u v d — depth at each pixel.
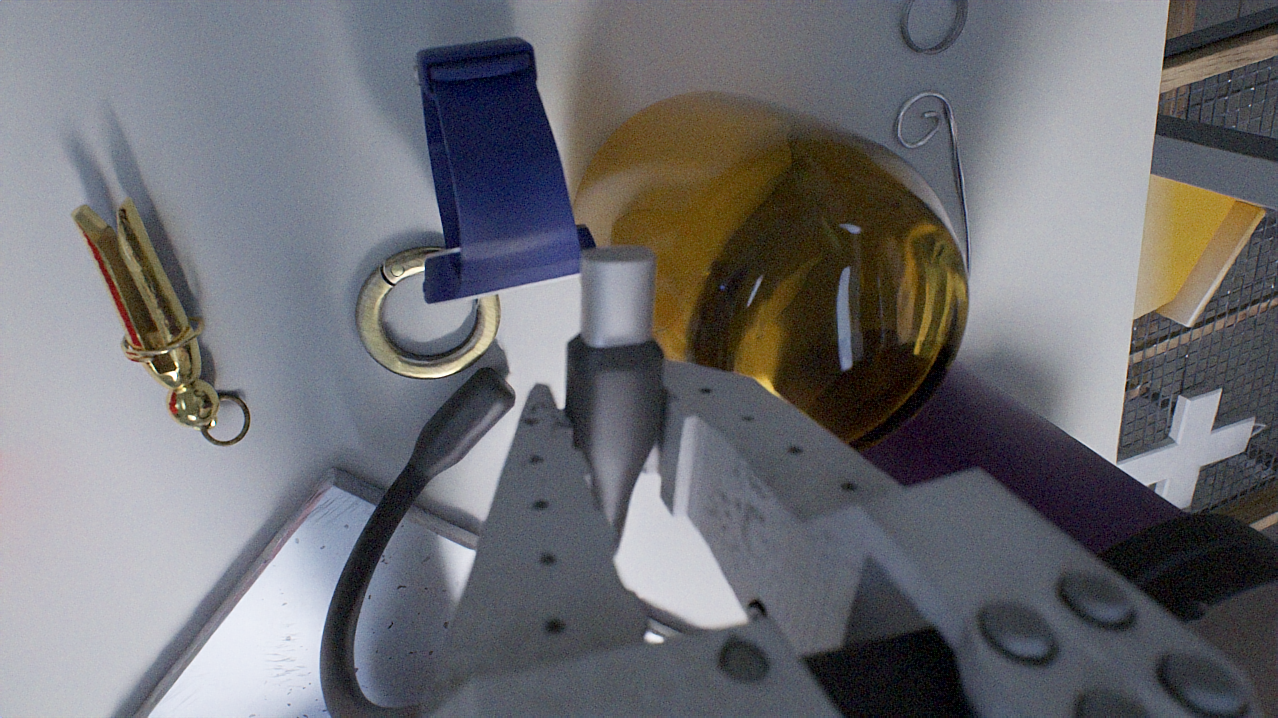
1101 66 0.261
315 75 0.190
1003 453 0.196
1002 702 0.064
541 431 0.114
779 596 0.102
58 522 0.215
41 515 0.213
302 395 0.222
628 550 0.282
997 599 0.073
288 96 0.190
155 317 0.187
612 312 0.110
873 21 0.229
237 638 0.237
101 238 0.179
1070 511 0.177
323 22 0.186
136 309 0.189
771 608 0.104
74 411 0.204
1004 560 0.077
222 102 0.187
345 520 0.232
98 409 0.206
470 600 0.083
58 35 0.172
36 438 0.204
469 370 0.235
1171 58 0.551
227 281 0.203
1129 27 0.258
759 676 0.069
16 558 0.215
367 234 0.209
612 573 0.087
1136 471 0.729
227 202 0.196
